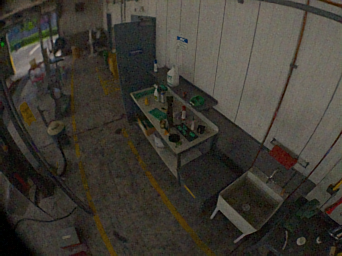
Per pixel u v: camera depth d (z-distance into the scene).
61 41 5.418
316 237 1.002
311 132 1.195
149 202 2.128
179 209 2.099
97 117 3.539
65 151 2.558
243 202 1.740
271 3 1.114
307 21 0.949
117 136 3.144
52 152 2.443
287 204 1.573
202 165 2.021
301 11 0.952
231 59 1.677
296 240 1.026
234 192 1.855
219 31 1.671
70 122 3.250
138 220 1.860
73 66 6.113
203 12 1.750
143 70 3.118
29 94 3.980
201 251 1.594
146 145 3.057
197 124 2.338
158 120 2.329
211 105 2.022
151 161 2.765
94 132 3.131
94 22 7.905
